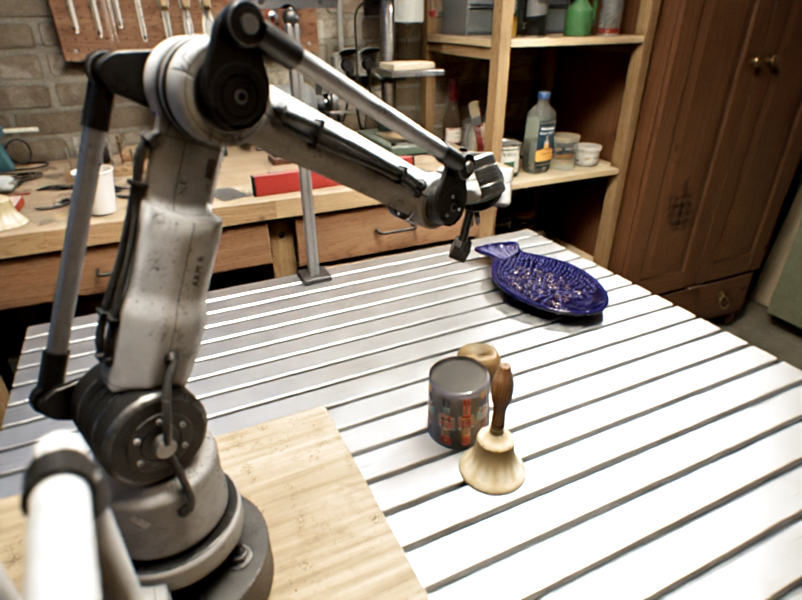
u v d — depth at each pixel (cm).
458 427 67.0
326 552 54.6
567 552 56.0
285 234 129.2
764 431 71.7
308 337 93.4
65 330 40.1
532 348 90.8
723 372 83.4
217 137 35.4
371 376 83.3
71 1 138.8
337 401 78.0
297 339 92.8
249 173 140.5
